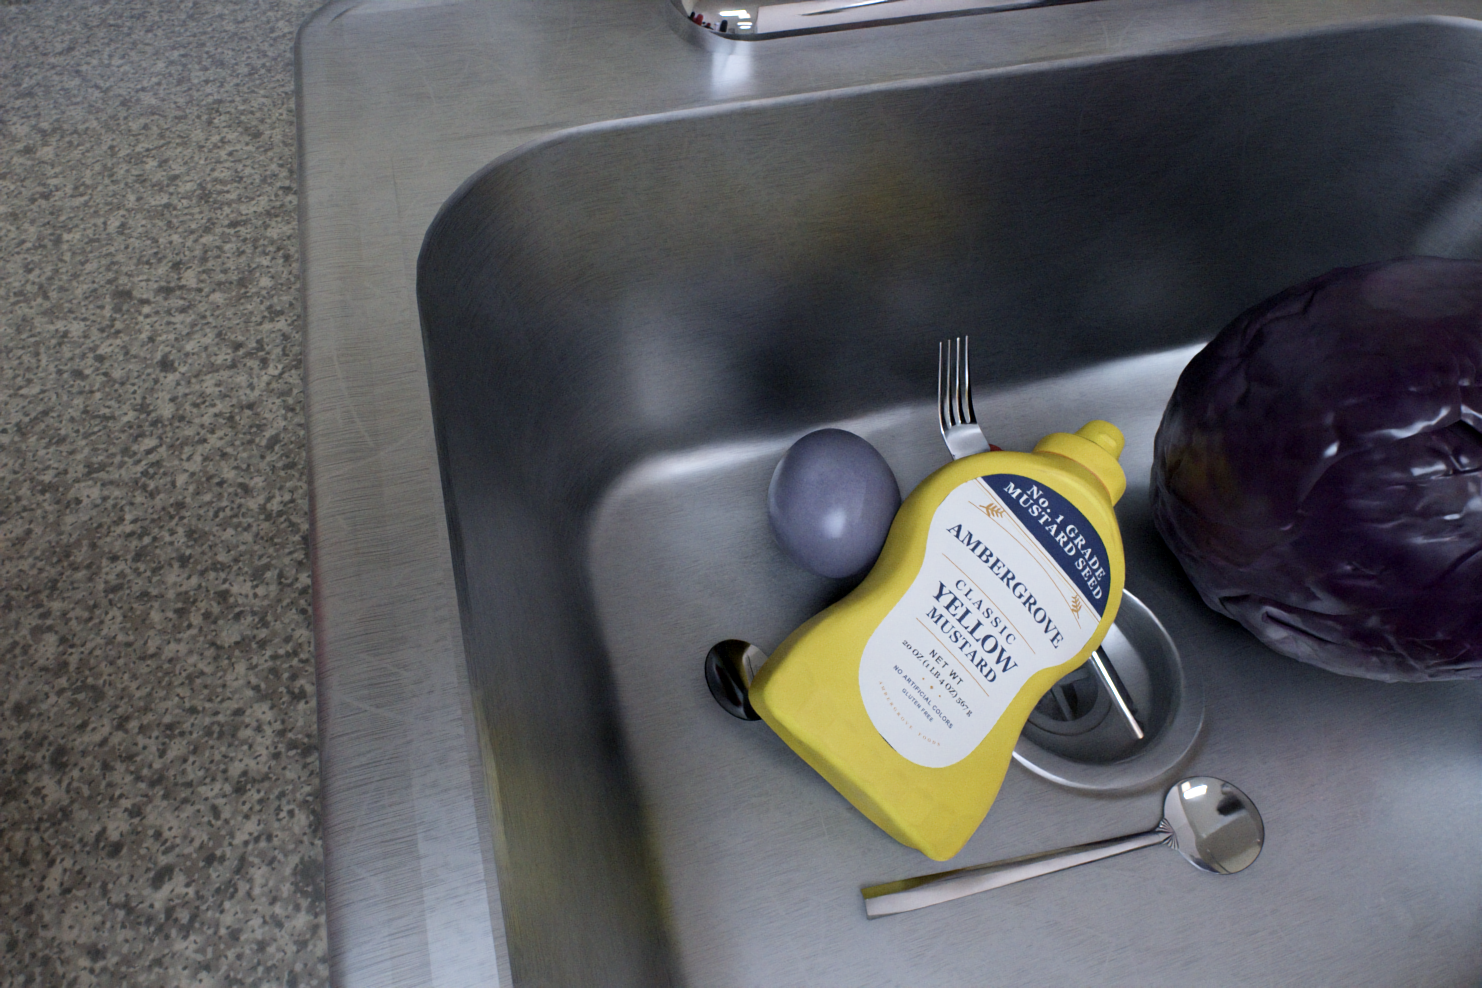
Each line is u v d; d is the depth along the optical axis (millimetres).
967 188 313
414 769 147
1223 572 302
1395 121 345
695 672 341
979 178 310
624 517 375
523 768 174
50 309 206
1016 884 305
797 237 308
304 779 151
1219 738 339
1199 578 319
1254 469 277
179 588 169
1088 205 340
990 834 314
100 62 262
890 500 331
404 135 240
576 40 270
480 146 239
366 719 150
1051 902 302
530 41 268
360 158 233
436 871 138
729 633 351
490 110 248
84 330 203
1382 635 271
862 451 337
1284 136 341
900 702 275
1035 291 377
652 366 342
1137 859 311
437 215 224
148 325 205
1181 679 351
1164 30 292
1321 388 262
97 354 200
